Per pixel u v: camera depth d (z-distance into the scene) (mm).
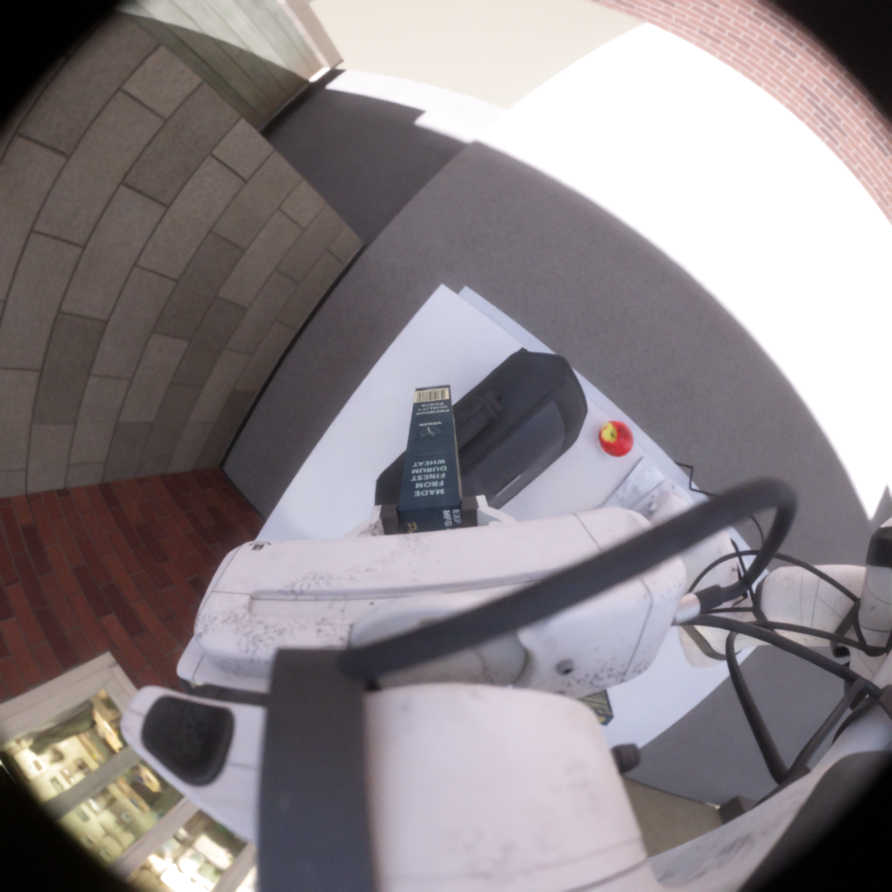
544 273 1466
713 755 1317
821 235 1086
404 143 1695
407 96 1676
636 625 97
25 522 583
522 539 147
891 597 114
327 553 148
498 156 1468
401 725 51
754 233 1221
